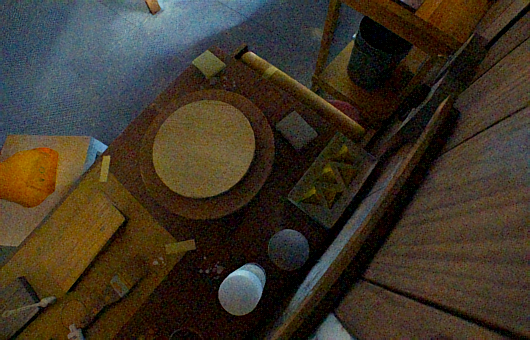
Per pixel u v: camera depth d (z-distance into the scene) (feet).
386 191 0.976
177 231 1.950
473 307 0.348
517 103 0.644
